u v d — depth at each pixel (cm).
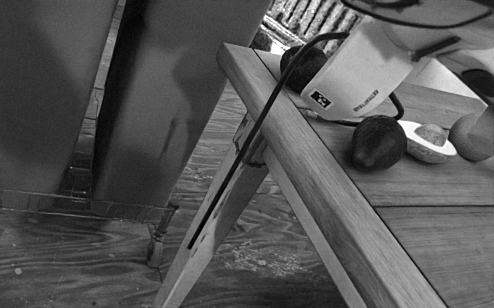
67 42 74.8
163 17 75.5
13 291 96.0
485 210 54.8
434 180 56.1
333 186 45.0
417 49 29.1
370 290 36.8
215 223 81.3
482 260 44.8
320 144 51.6
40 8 69.8
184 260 90.2
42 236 110.0
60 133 88.1
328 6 216.2
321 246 56.4
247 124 72.2
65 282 102.5
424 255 41.4
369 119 51.0
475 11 18.8
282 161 49.7
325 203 42.7
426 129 57.5
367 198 45.9
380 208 45.2
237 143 74.5
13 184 94.6
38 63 76.3
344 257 39.8
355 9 21.6
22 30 71.8
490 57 26.6
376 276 36.5
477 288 40.4
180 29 77.2
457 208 52.1
